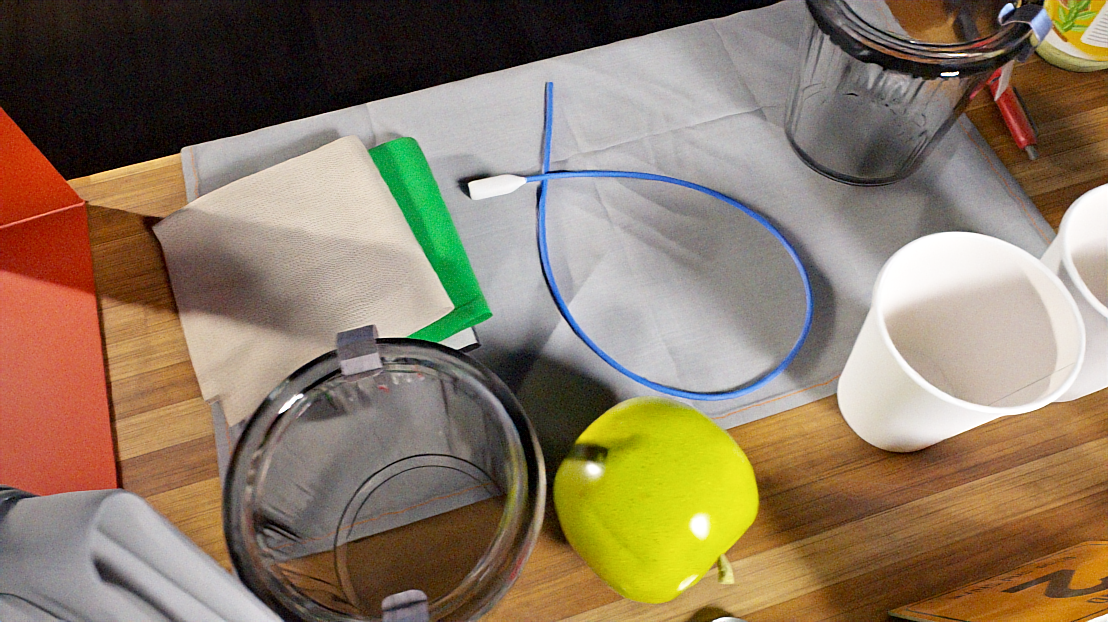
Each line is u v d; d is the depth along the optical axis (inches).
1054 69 19.64
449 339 16.16
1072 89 19.32
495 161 18.60
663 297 16.77
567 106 19.32
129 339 16.62
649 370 15.99
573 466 12.63
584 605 13.94
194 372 16.23
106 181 18.61
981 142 18.56
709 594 13.98
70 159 65.70
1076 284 12.62
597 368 16.04
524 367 16.09
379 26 72.30
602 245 17.43
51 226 17.98
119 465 15.33
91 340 16.58
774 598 13.92
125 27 72.95
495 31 71.68
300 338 15.93
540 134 18.96
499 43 70.96
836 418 15.47
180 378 16.17
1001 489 14.74
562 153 18.62
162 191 18.44
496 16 72.59
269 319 16.15
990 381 14.23
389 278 16.46
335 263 16.77
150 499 15.00
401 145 18.21
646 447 12.08
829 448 15.18
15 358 16.42
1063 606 10.96
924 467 14.97
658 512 11.68
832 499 14.72
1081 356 12.02
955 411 12.22
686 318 16.54
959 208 17.70
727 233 17.51
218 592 7.34
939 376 15.48
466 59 70.11
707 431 12.53
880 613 13.77
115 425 15.72
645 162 18.50
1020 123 18.37
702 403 15.62
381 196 17.34
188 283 16.83
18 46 72.08
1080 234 14.49
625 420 12.58
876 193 17.94
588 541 12.32
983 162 18.29
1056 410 15.45
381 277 16.51
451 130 19.07
